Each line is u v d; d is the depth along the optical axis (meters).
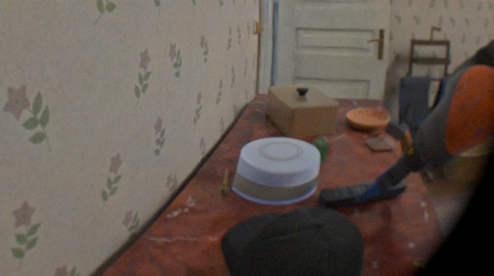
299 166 0.546
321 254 0.266
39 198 0.324
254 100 1.251
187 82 0.694
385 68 1.835
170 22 0.610
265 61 2.303
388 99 2.011
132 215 0.507
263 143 0.668
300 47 2.147
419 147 0.390
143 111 0.530
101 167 0.429
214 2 0.843
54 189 0.346
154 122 0.566
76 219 0.378
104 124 0.436
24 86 0.314
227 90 0.998
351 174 0.597
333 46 2.026
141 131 0.526
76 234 0.376
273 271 0.281
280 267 0.279
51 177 0.343
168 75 0.609
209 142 0.865
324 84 2.070
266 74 2.293
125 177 0.485
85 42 0.399
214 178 0.677
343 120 0.936
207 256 0.417
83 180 0.394
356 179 0.570
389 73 2.009
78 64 0.388
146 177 0.547
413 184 0.474
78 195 0.384
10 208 0.286
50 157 0.344
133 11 0.495
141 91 0.522
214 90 0.873
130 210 0.501
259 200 0.557
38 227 0.318
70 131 0.375
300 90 0.963
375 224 0.397
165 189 0.622
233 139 0.890
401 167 0.410
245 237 0.441
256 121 1.020
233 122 1.105
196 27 0.730
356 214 0.446
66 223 0.360
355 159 0.662
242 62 1.171
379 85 1.857
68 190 0.368
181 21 0.655
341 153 0.711
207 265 0.395
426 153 0.371
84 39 0.397
